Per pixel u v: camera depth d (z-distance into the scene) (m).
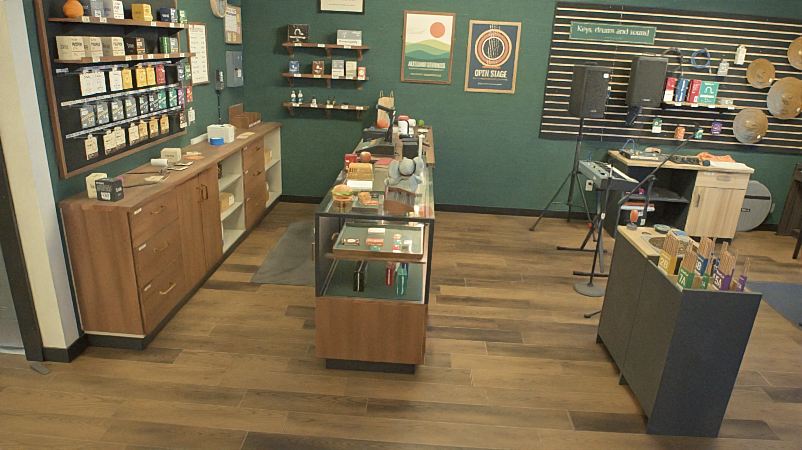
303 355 3.117
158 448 2.347
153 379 2.822
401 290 2.866
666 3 5.123
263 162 5.130
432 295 3.947
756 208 5.648
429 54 5.394
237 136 4.808
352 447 2.423
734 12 5.114
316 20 5.344
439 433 2.539
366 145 4.019
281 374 2.929
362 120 5.664
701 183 5.098
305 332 3.364
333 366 2.995
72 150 2.821
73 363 2.913
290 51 5.373
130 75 3.159
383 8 5.276
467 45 5.355
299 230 5.128
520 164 5.740
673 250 2.525
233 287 3.916
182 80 4.076
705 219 5.218
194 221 3.596
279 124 5.584
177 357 3.029
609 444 2.509
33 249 2.697
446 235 5.208
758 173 5.638
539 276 4.367
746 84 5.332
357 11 5.288
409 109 5.601
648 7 5.126
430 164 3.847
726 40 5.189
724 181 5.080
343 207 3.314
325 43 5.416
